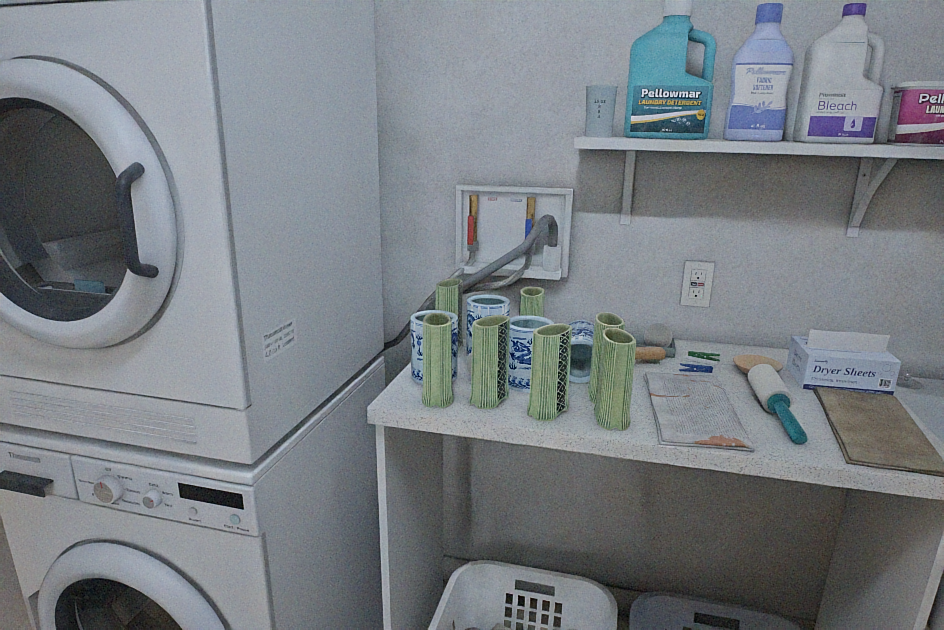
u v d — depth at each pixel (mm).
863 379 1265
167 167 905
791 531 1675
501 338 1160
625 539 1809
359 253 1368
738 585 1763
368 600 1614
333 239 1241
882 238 1412
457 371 1322
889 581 1181
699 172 1468
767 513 1677
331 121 1188
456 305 1436
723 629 1557
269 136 991
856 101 1207
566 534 1854
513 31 1478
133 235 845
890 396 1235
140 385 1032
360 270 1382
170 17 827
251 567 1093
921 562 1069
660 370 1385
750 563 1733
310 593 1279
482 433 1136
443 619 1519
